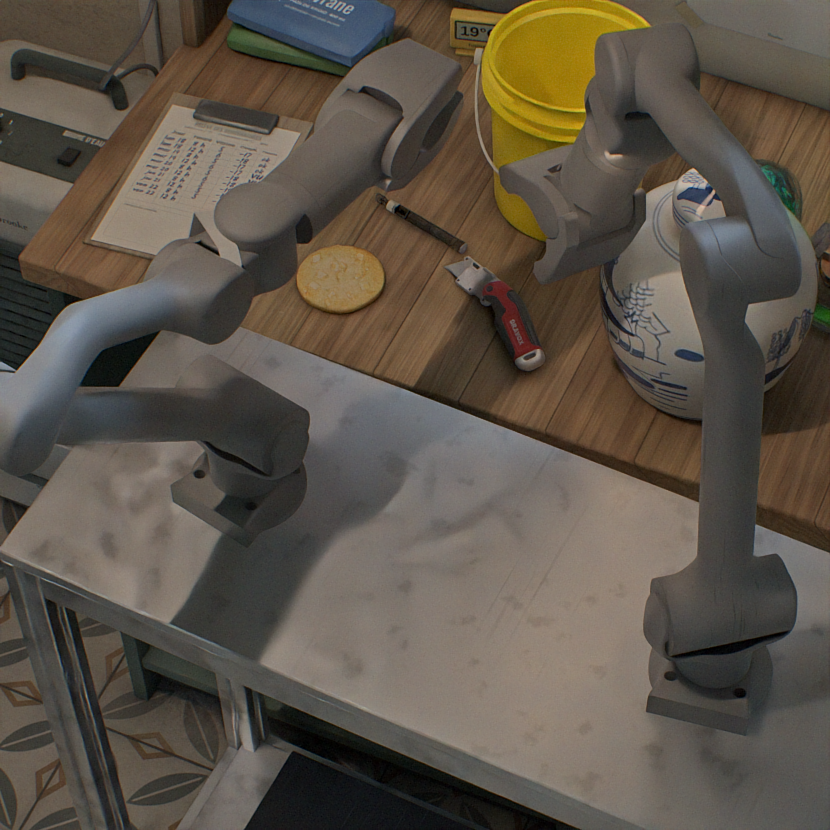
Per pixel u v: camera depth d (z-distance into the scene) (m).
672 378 1.997
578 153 1.808
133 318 1.638
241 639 1.890
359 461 2.008
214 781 2.702
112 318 1.617
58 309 2.288
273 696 1.915
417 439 2.024
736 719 1.831
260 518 1.946
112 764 2.281
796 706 1.866
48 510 1.965
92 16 2.736
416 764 2.770
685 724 1.853
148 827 2.815
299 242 1.808
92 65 2.649
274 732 2.905
